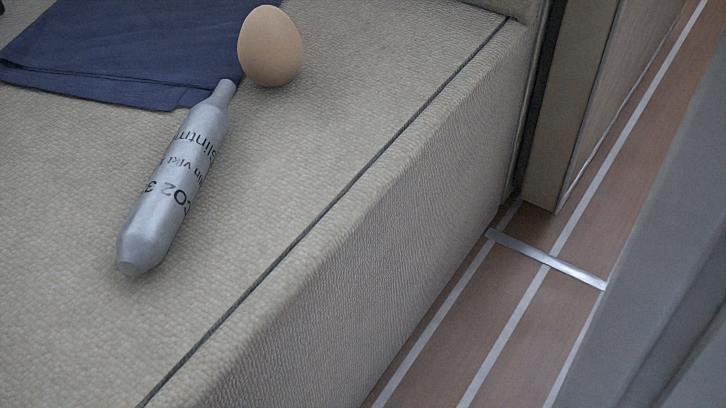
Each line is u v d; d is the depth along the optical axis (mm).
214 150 365
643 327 161
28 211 355
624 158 706
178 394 280
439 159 424
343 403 467
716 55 111
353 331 420
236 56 446
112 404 278
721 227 130
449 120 411
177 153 346
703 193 128
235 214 351
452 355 547
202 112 370
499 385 527
